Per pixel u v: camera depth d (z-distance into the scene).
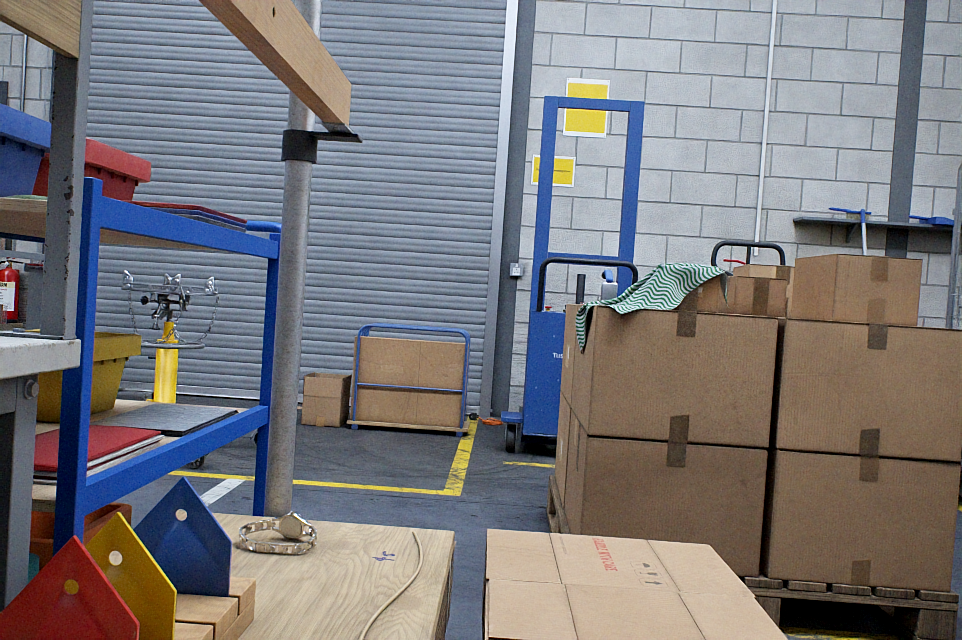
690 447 2.309
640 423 2.312
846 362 2.287
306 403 5.290
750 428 2.303
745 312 2.743
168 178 6.258
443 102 6.177
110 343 1.659
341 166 6.215
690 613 1.257
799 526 2.302
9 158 1.336
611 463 2.317
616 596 1.304
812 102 6.143
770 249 6.179
